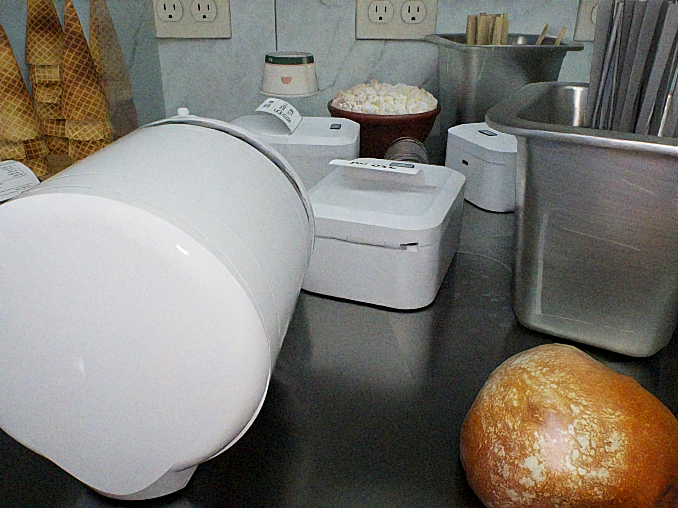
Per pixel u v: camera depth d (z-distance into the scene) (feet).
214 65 2.788
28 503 0.905
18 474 0.956
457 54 2.354
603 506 0.797
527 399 0.865
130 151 0.880
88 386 0.770
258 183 0.967
